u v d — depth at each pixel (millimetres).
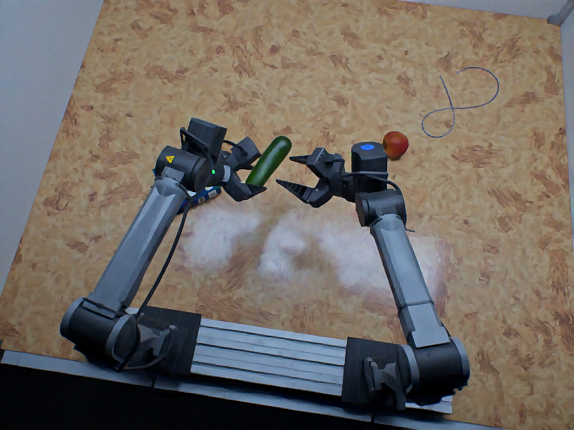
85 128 1317
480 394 1101
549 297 1178
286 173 1280
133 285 703
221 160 916
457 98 1367
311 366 1077
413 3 1479
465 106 1358
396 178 1280
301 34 1434
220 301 1163
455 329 1149
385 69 1396
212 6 1464
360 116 1342
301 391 1097
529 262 1207
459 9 1474
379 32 1440
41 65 1190
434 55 1415
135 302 1159
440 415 1084
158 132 1316
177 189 758
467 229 1235
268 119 1335
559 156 1309
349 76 1386
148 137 1310
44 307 1152
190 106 1345
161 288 1172
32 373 1841
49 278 1176
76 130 1314
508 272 1198
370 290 1178
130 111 1337
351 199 913
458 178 1283
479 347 1136
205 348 1088
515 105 1362
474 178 1283
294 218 1238
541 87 1383
